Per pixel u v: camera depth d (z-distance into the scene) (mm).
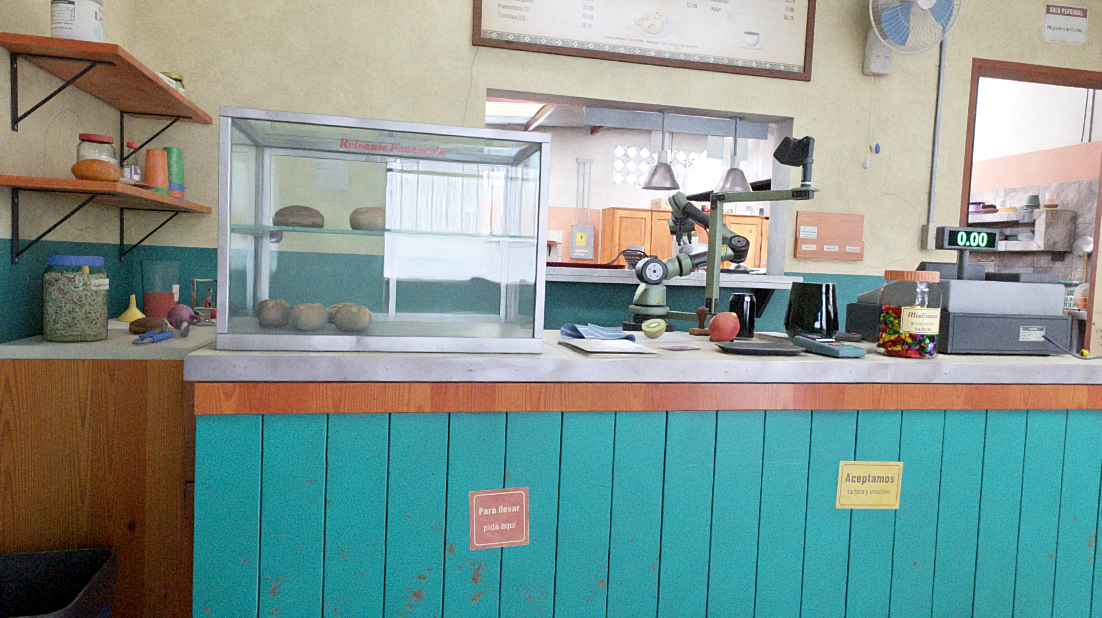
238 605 1227
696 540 1413
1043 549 1606
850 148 3065
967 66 3166
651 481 1384
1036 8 3225
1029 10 3218
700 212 2489
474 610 1320
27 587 1512
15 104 1675
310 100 2566
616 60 2796
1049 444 1591
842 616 1501
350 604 1270
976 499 1558
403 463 1274
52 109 1865
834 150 3048
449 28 2658
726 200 2145
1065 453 1603
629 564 1385
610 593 1380
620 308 2880
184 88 2473
